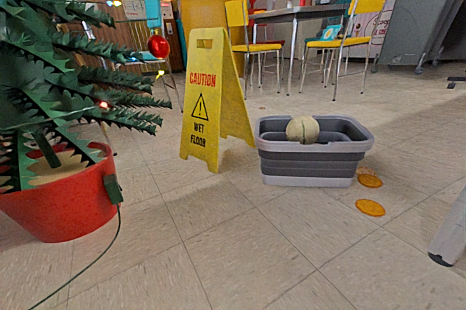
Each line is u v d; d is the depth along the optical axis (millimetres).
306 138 972
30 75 544
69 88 561
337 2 2795
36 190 632
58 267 688
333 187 939
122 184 1039
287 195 911
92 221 777
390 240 711
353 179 991
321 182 929
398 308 552
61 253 729
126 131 1631
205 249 701
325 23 5376
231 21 2173
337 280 605
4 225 858
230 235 743
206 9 2898
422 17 2550
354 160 838
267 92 2519
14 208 658
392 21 2743
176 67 4054
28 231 747
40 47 566
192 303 569
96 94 542
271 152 860
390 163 1093
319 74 3272
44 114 451
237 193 937
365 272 623
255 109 1979
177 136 1514
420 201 859
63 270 678
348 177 900
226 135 1407
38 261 712
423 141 1274
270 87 2737
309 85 2702
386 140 1308
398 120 1561
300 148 820
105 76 662
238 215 823
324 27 5409
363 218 790
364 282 601
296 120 991
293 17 2070
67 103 607
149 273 645
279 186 967
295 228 758
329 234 733
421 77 2609
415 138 1311
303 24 4703
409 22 2637
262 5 5052
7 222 871
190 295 585
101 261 691
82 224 758
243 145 1344
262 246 701
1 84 519
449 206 835
